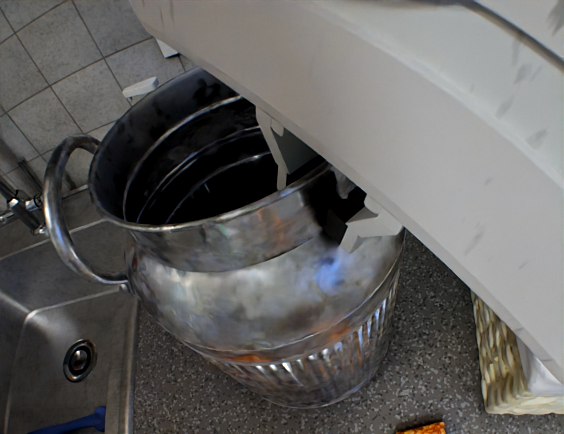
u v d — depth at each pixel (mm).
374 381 303
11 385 572
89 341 589
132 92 368
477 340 296
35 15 292
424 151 61
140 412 327
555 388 154
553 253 52
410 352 310
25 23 295
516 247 58
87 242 527
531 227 53
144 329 378
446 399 281
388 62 53
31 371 582
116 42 362
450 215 67
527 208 51
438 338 311
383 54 53
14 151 456
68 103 418
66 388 548
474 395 277
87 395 534
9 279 568
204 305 141
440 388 287
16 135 433
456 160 57
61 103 414
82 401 529
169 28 94
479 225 62
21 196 467
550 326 62
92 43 353
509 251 60
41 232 520
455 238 70
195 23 83
